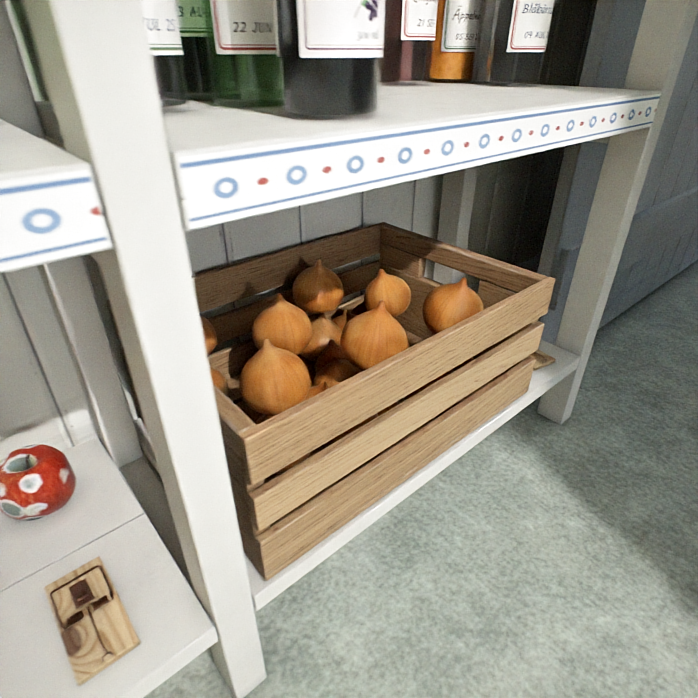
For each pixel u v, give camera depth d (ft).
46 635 1.265
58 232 0.670
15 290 1.588
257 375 1.429
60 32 0.588
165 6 1.029
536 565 1.939
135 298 0.782
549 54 2.975
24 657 1.219
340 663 1.630
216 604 1.250
